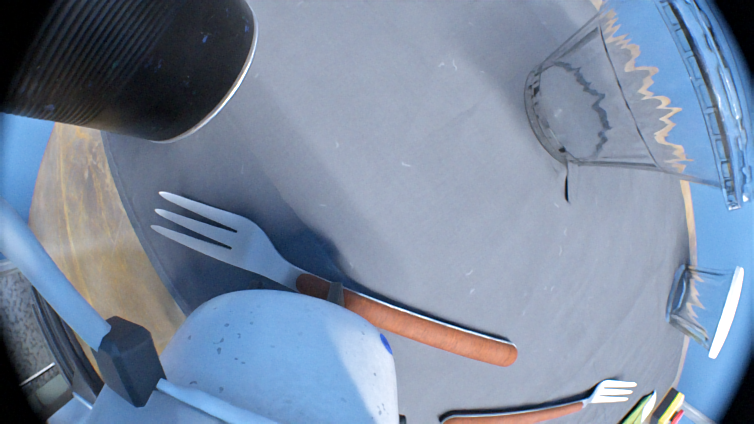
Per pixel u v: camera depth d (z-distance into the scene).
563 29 0.135
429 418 0.150
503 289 0.145
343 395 0.052
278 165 0.134
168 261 0.134
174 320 0.138
